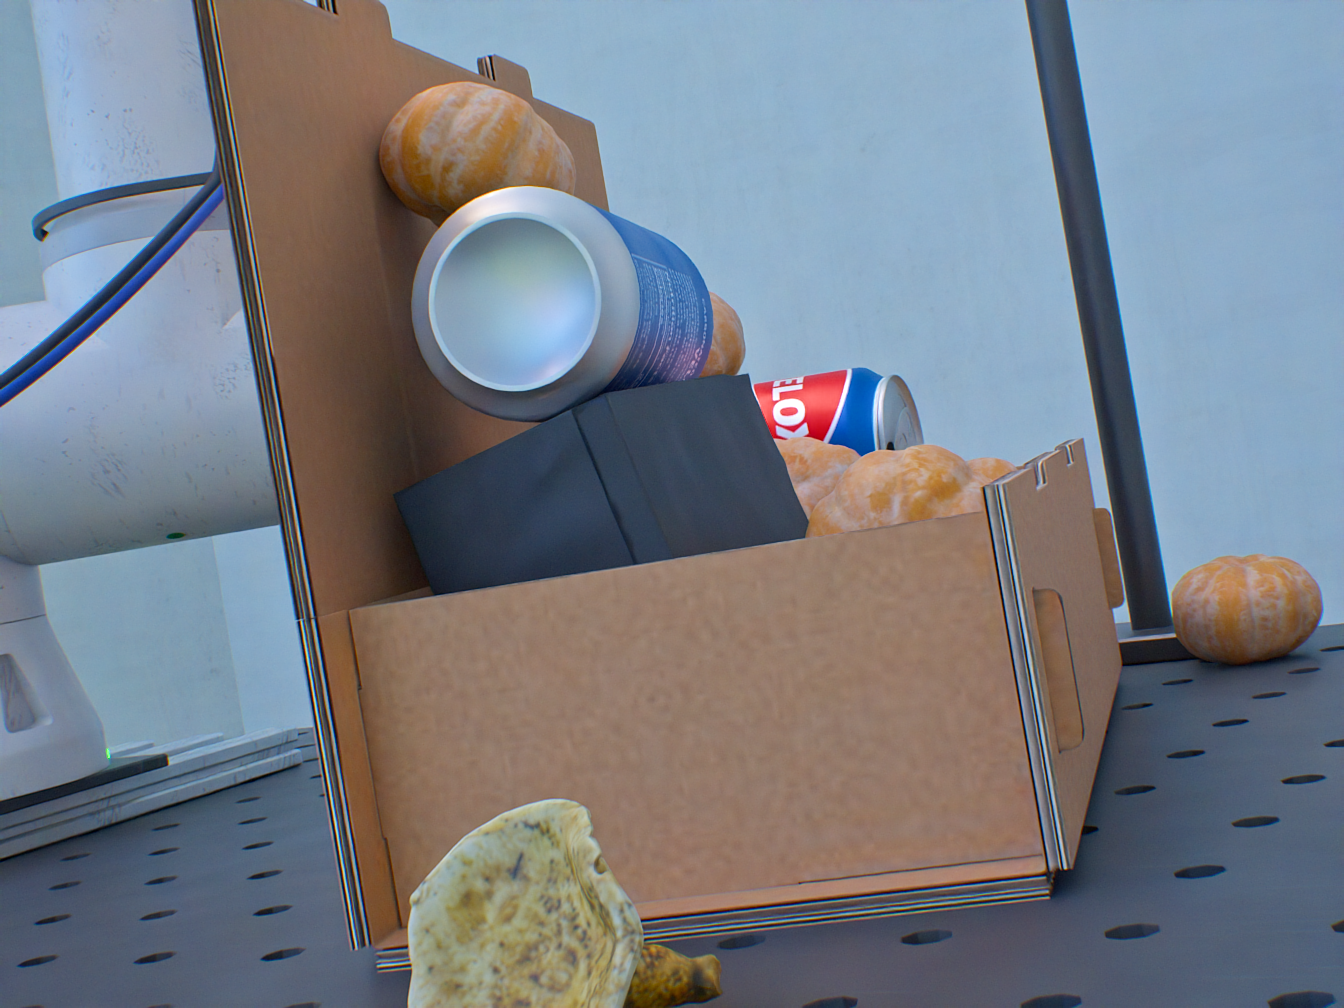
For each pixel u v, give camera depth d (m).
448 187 0.611
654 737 0.539
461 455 0.664
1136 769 0.646
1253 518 2.616
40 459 0.863
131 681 3.329
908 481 0.564
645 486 0.545
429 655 0.553
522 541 0.559
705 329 0.634
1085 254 0.902
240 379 0.869
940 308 2.810
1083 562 0.719
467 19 3.170
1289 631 0.816
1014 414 2.768
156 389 0.866
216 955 0.597
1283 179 2.562
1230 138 2.591
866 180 2.850
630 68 3.029
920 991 0.436
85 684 3.248
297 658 3.453
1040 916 0.483
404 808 0.556
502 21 3.137
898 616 0.523
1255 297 2.591
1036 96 2.716
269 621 3.478
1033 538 0.543
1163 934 0.449
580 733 0.544
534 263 0.551
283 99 0.574
